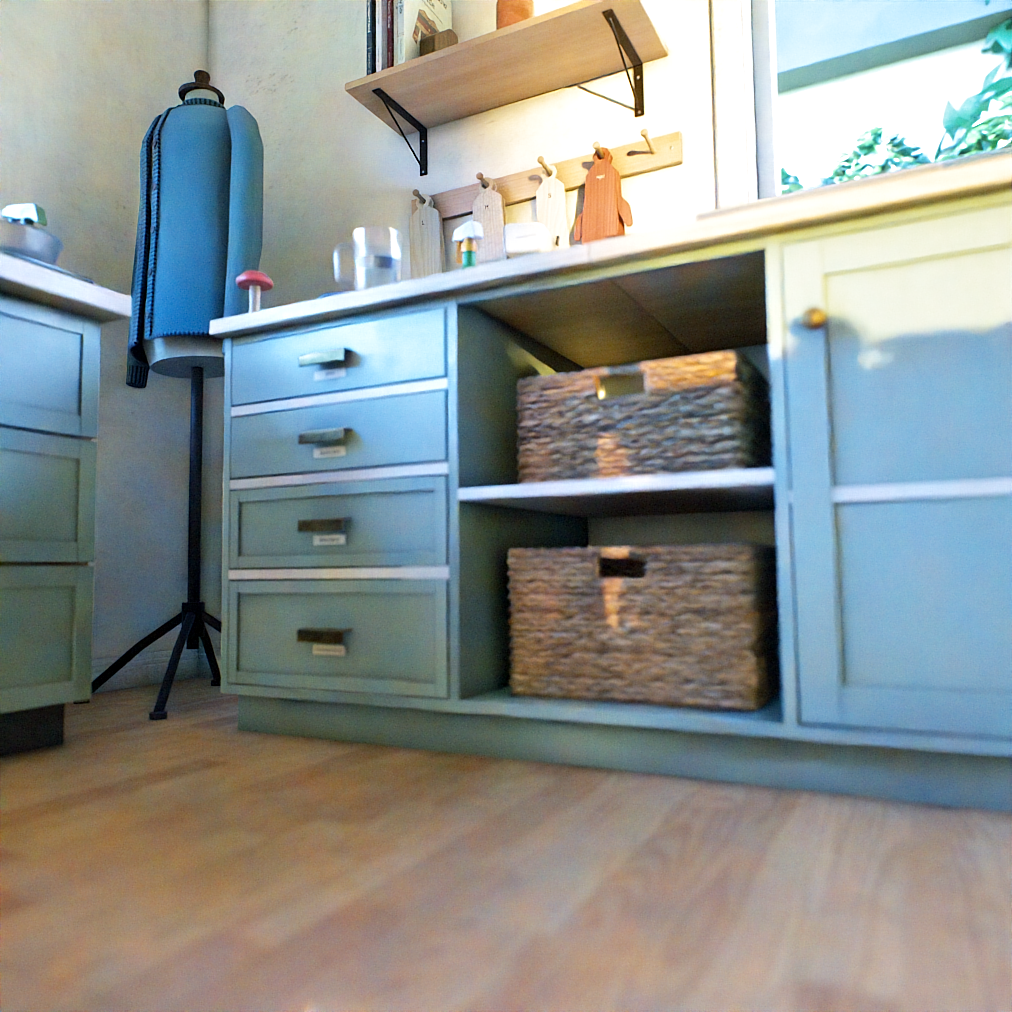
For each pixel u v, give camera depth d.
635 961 0.625
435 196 2.080
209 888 0.779
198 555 1.959
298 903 0.742
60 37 2.081
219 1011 0.561
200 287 1.859
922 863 0.821
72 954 0.647
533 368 1.605
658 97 1.839
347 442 1.428
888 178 1.030
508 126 2.014
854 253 1.066
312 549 1.457
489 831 0.939
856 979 0.593
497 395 1.462
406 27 1.887
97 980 0.606
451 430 1.334
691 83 1.806
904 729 1.006
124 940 0.671
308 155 2.309
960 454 1.001
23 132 1.982
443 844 0.896
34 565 1.373
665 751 1.181
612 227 1.808
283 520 1.492
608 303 1.403
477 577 1.367
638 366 1.280
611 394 1.820
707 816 0.985
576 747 1.244
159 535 2.281
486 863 0.837
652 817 0.984
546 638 1.305
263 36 2.419
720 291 1.349
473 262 1.655
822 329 1.078
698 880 0.784
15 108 1.967
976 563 0.987
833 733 1.044
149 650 2.234
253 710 1.544
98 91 2.172
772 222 1.089
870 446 1.048
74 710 1.810
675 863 0.830
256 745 1.420
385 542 1.385
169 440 2.326
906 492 1.023
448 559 1.327
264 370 1.528
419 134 2.136
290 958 0.636
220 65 2.495
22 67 1.987
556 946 0.651
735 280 1.298
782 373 1.100
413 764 1.267
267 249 2.359
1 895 0.769
